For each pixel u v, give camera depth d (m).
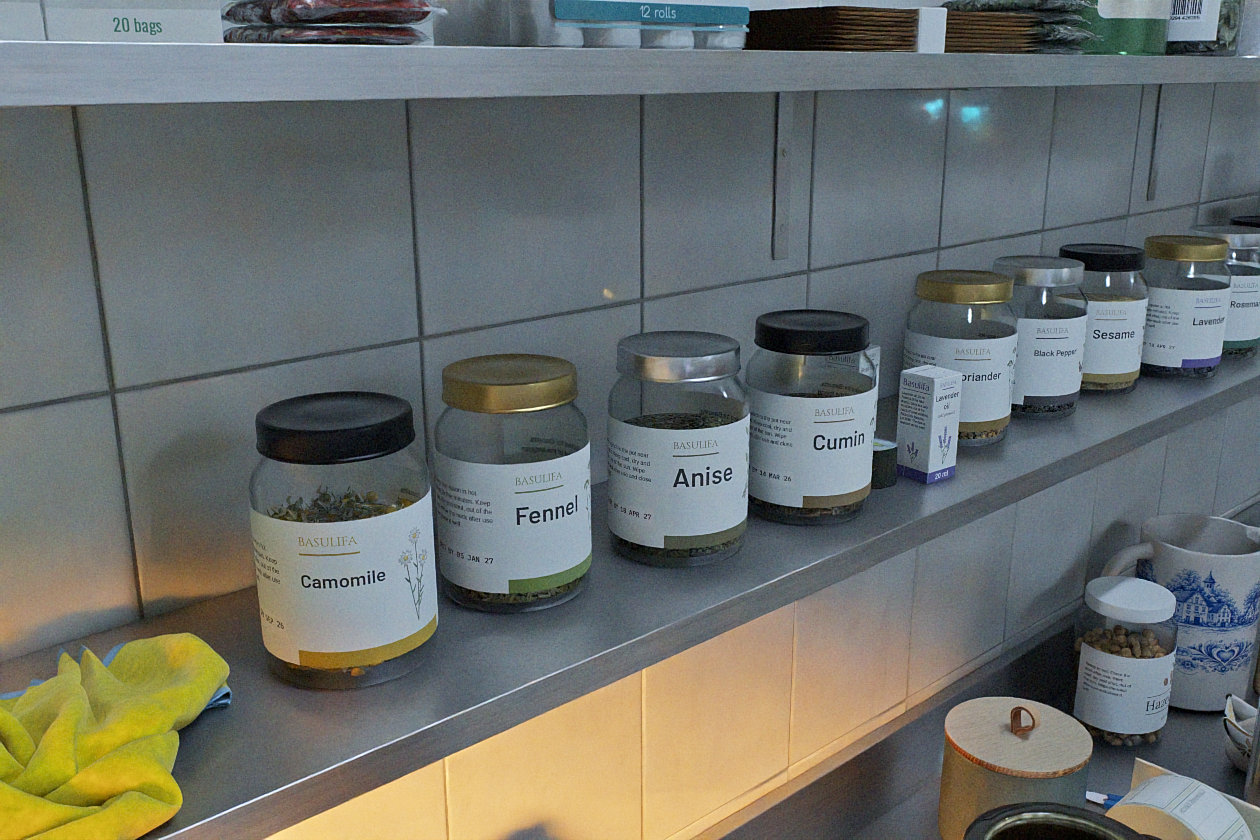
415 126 0.758
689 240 0.947
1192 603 1.474
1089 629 1.581
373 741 0.572
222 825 0.518
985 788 1.178
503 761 0.930
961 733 1.219
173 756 0.530
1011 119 1.228
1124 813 0.976
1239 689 1.511
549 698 0.638
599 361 0.909
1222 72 1.037
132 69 0.427
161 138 0.653
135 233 0.654
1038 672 1.503
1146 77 0.945
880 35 0.809
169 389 0.686
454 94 0.519
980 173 1.210
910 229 1.147
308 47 0.470
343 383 0.762
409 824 0.878
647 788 1.056
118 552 0.686
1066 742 1.202
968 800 1.197
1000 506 0.931
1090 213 1.383
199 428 0.703
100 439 0.665
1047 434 1.050
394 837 0.871
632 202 0.898
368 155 0.740
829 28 0.778
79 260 0.638
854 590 1.214
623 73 0.581
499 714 0.615
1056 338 1.069
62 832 0.467
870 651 1.260
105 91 0.422
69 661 0.611
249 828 0.527
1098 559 1.601
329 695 0.614
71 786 0.495
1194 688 1.501
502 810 0.940
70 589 0.671
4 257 0.612
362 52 0.486
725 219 0.970
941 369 0.929
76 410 0.653
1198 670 1.493
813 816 1.215
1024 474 0.947
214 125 0.671
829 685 1.220
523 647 0.665
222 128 0.675
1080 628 1.561
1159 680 1.407
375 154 0.743
